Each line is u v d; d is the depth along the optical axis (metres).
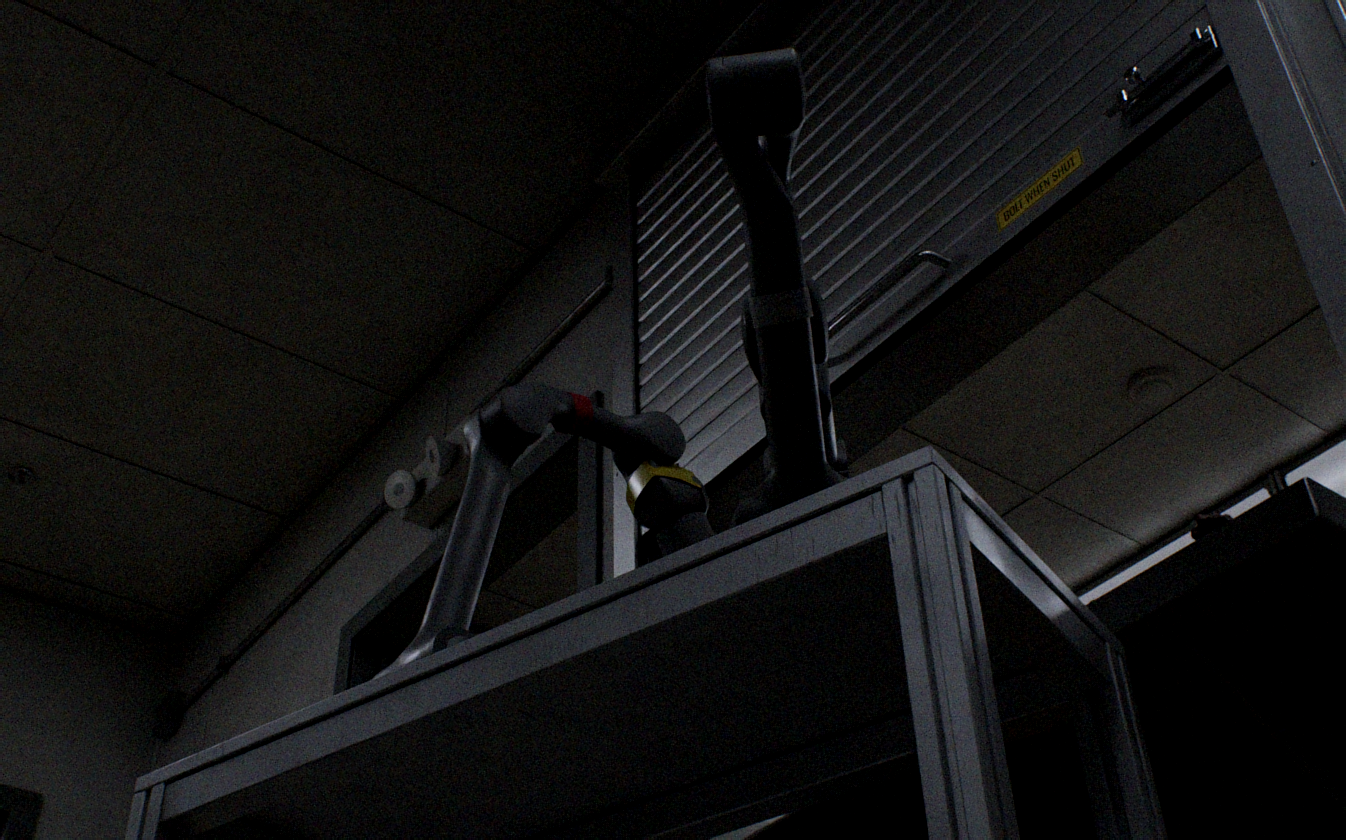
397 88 3.094
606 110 3.153
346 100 3.113
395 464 3.741
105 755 4.357
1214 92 1.920
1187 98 1.914
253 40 2.995
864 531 1.051
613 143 3.158
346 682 3.476
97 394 3.788
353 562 3.734
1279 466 4.154
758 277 1.267
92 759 4.329
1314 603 1.288
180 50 3.002
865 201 2.417
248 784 1.302
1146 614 1.295
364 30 2.984
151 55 3.015
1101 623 1.234
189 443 3.945
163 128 3.155
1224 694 1.404
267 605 4.134
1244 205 3.411
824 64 2.676
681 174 2.973
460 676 1.215
